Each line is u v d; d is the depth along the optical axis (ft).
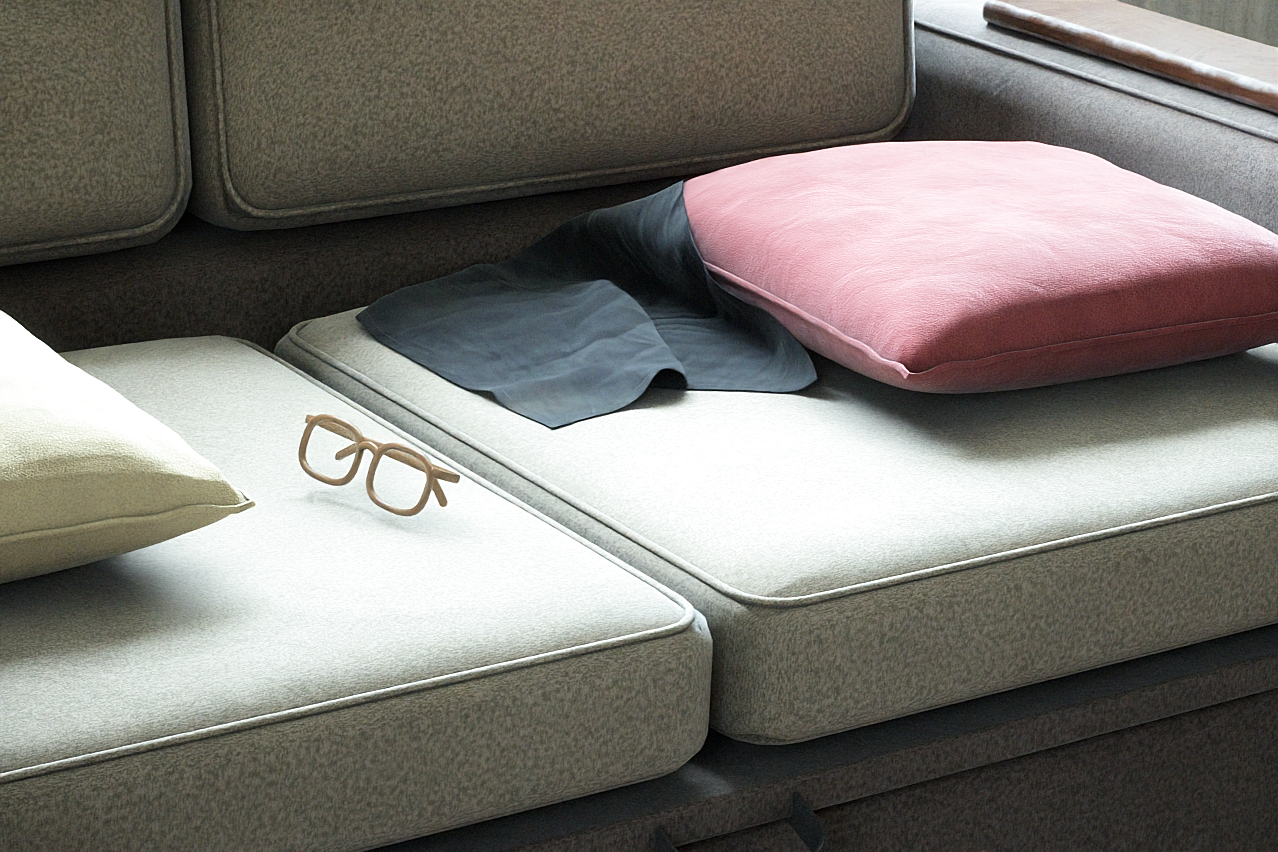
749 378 7.472
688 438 7.092
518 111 8.338
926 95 9.212
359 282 8.325
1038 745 6.898
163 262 8.038
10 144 7.600
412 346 7.620
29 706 5.673
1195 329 7.431
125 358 7.415
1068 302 7.260
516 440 7.135
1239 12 11.640
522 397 7.320
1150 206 7.641
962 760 6.785
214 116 7.971
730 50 8.655
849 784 6.624
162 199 7.898
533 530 6.569
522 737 6.066
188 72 7.979
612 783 6.237
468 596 6.197
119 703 5.717
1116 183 7.779
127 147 7.786
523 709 6.048
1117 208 7.606
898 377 7.090
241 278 8.138
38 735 5.601
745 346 7.648
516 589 6.247
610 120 8.498
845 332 7.247
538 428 7.170
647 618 6.256
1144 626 6.914
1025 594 6.688
